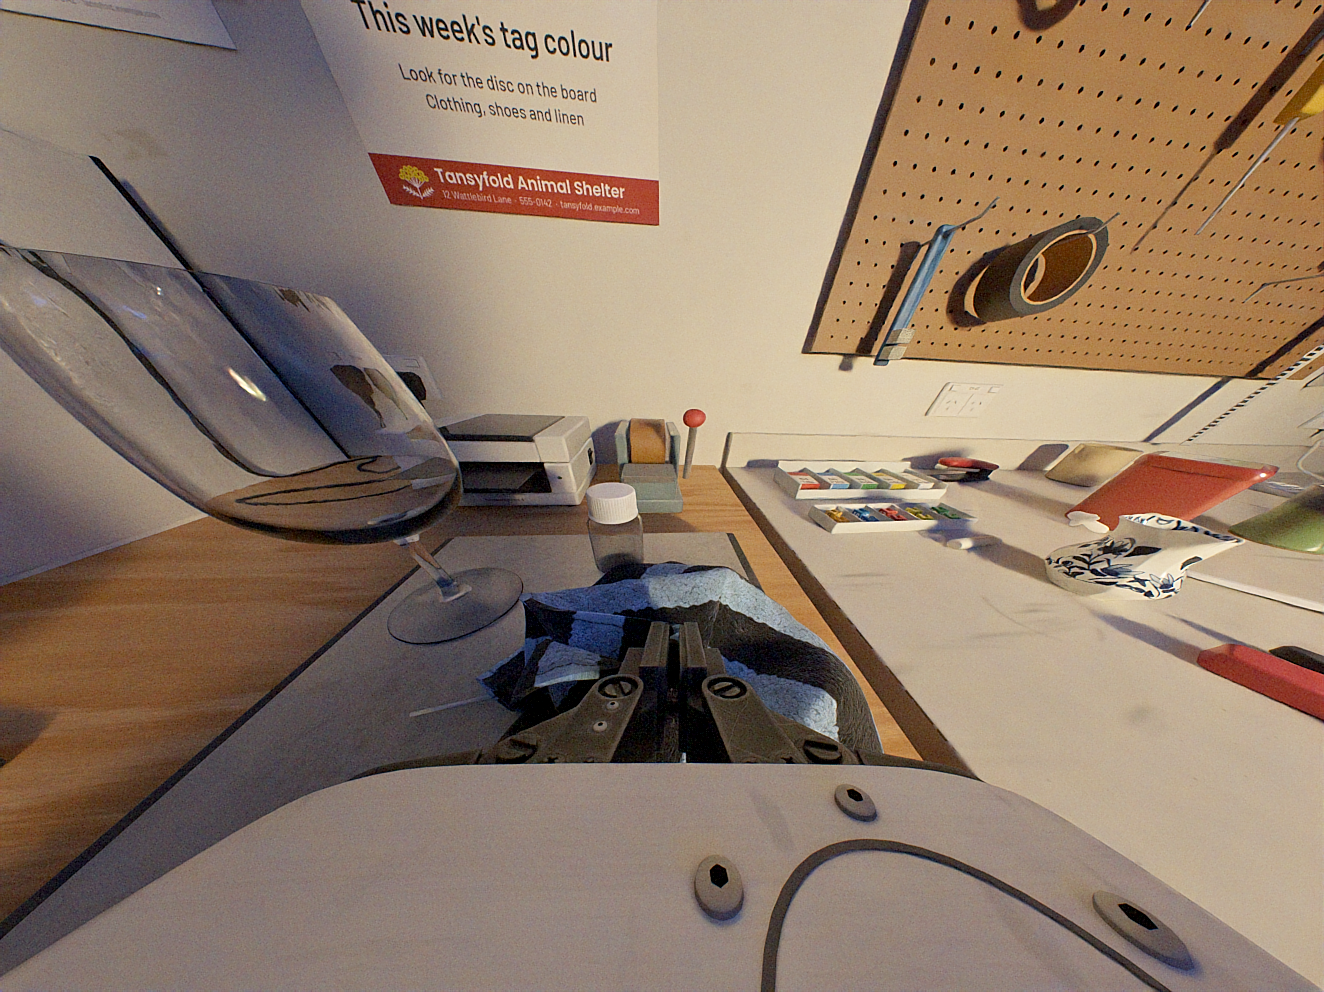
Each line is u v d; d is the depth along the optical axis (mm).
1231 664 193
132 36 243
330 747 114
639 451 404
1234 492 318
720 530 351
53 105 261
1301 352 523
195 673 171
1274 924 106
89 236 262
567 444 332
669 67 276
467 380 448
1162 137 324
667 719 93
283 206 313
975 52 275
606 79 276
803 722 102
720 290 399
